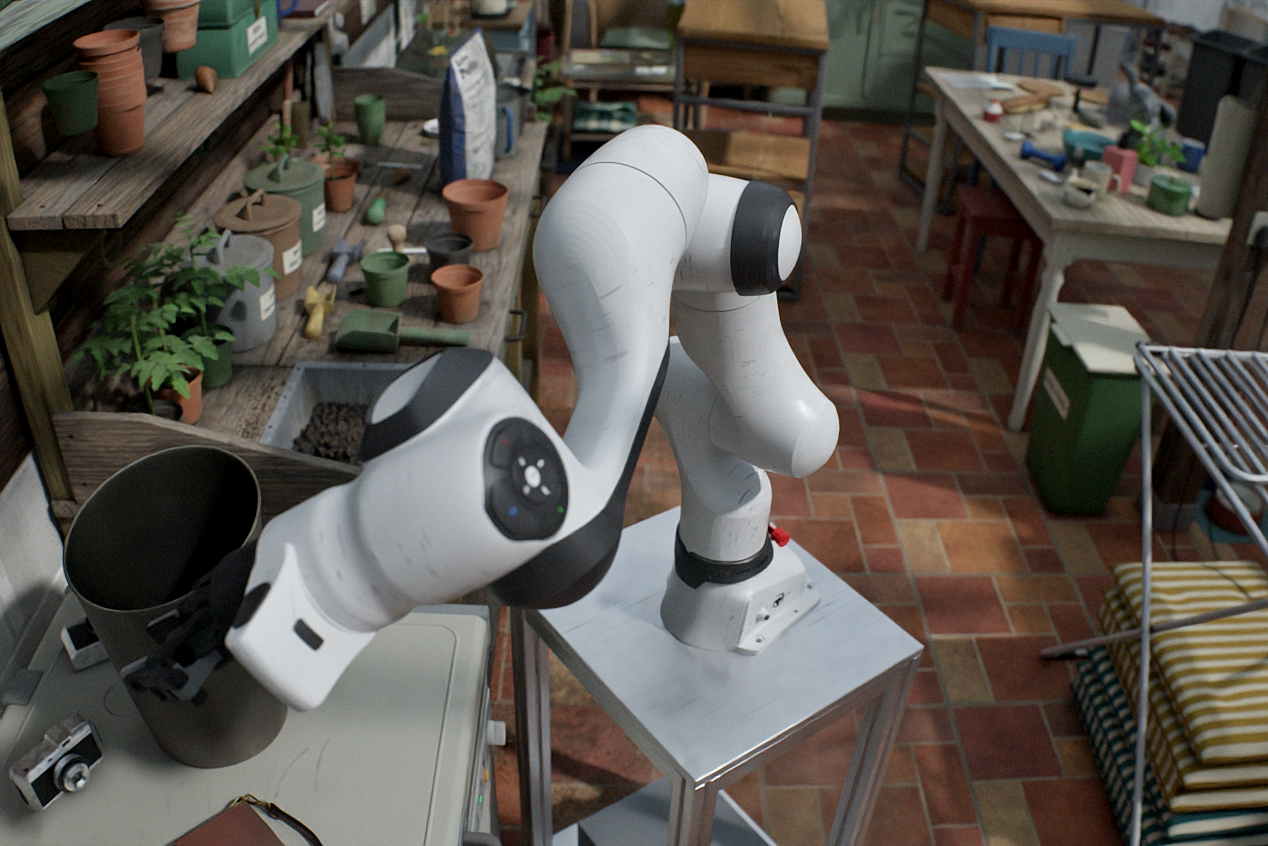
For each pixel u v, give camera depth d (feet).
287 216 6.209
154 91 5.299
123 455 4.542
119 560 3.696
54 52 4.539
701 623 4.565
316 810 3.658
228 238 5.819
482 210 6.815
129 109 4.362
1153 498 9.637
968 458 10.512
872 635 4.706
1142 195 10.053
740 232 3.024
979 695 7.916
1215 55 15.297
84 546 3.456
